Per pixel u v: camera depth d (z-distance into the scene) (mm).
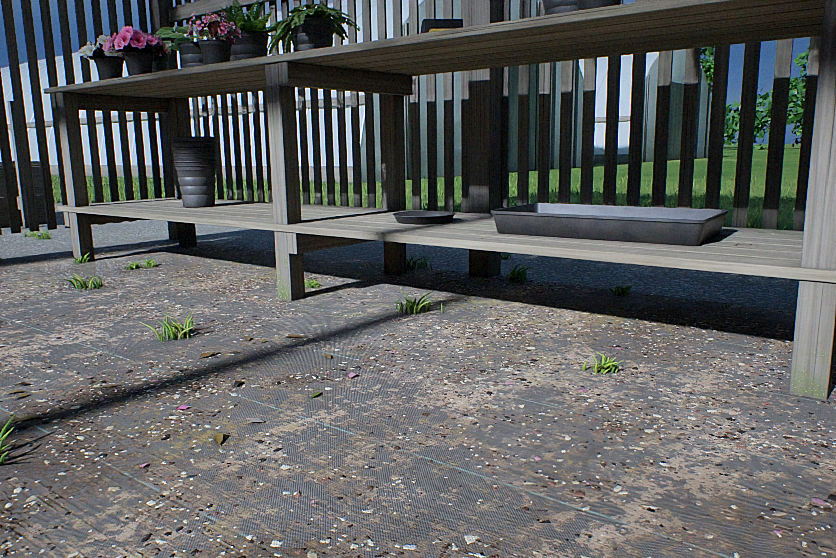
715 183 2039
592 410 1224
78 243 2962
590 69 2220
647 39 1686
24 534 854
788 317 1854
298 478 988
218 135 3479
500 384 1366
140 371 1483
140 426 1185
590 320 1855
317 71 2083
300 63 2026
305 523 869
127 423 1199
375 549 810
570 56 1985
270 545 821
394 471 1005
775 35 1656
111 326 1872
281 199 2099
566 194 2342
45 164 3195
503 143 2463
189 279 2544
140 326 1867
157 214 2530
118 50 2574
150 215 2559
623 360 1506
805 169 1889
